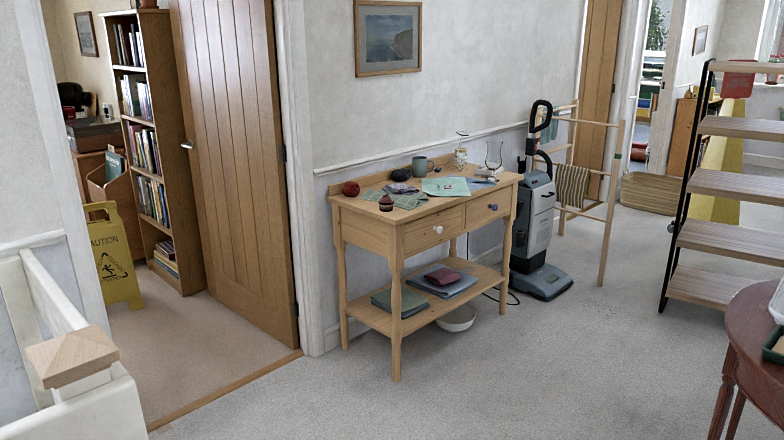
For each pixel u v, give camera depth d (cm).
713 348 257.2
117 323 286.9
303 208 229.4
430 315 245.6
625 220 427.6
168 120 282.7
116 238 289.6
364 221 224.5
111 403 95.4
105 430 95.8
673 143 543.3
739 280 289.3
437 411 218.9
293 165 224.3
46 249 162.7
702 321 280.9
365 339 270.3
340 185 236.9
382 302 249.2
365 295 264.6
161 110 278.7
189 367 249.1
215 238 289.0
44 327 167.6
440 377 240.2
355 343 267.0
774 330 129.2
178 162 292.3
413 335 273.3
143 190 326.6
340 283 248.4
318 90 220.6
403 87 254.9
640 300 303.8
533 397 226.1
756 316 141.7
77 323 116.4
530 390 230.5
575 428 208.0
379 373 243.6
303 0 205.1
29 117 151.0
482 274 285.1
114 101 404.7
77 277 169.6
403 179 253.1
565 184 321.3
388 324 238.7
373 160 250.5
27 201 155.8
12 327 158.1
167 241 341.2
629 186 450.6
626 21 419.9
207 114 259.4
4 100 145.7
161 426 211.6
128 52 291.6
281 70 212.5
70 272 169.3
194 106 266.8
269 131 225.0
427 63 262.5
